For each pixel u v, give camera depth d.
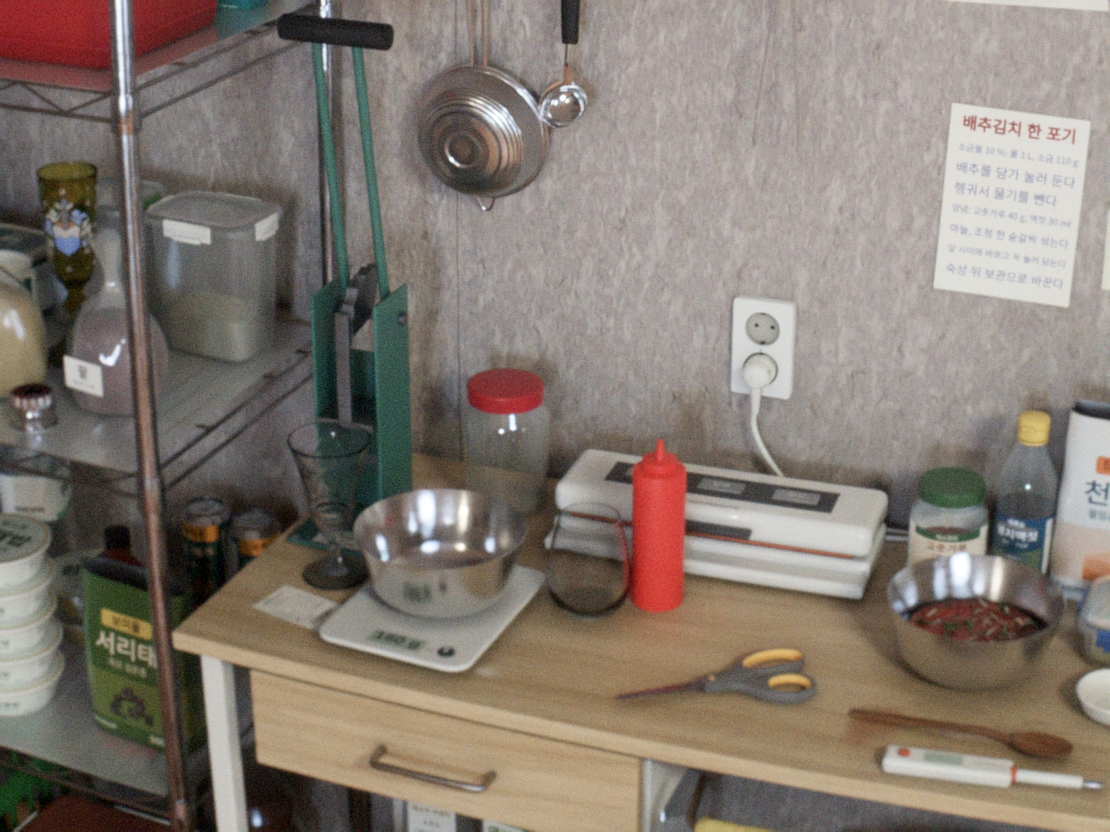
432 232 2.334
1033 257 2.102
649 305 2.262
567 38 2.165
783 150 2.171
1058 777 1.691
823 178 2.163
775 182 2.182
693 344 2.254
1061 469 2.142
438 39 2.279
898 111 2.120
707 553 2.100
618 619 1.999
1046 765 1.733
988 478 2.172
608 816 1.811
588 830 1.822
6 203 2.538
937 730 1.795
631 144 2.228
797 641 1.960
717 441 2.270
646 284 2.258
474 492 2.069
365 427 2.118
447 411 2.379
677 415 2.280
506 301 2.321
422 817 2.322
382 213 2.351
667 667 1.907
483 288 2.327
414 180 2.327
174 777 2.048
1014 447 2.155
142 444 1.957
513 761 1.832
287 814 2.448
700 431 2.274
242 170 2.403
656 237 2.242
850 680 1.885
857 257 2.169
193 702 2.132
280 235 2.405
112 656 2.139
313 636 1.942
